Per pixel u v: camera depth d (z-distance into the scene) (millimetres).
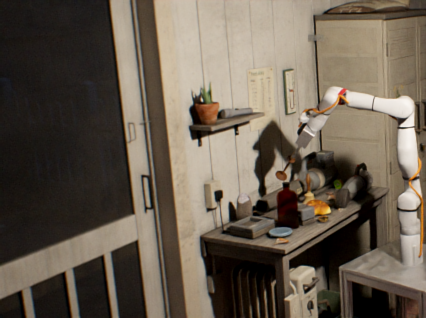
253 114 3237
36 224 2503
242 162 3368
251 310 3254
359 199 3593
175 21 2895
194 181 3073
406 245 3110
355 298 3959
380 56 3685
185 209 2998
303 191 3575
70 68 6864
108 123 7335
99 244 2743
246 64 3338
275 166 3617
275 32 3528
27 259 2462
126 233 2863
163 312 3090
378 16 3635
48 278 2565
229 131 3262
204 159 3121
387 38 3670
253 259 3032
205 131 3113
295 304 3006
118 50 2754
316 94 3925
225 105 3222
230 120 3102
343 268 3129
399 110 2973
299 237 3063
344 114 3859
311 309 3199
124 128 2818
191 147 3039
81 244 2665
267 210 3312
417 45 4022
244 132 3364
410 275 3023
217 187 3153
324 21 3789
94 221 2734
